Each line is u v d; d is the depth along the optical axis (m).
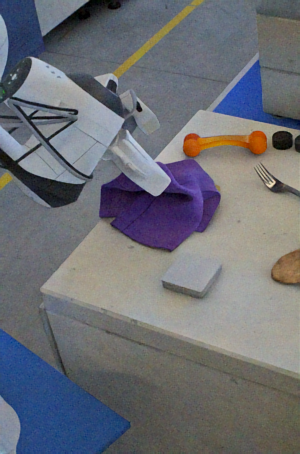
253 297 1.234
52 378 1.298
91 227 2.895
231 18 3.969
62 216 2.962
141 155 1.264
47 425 1.228
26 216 2.989
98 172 3.135
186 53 3.751
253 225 1.357
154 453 1.476
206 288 1.250
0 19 0.940
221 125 1.587
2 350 1.356
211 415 1.290
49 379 1.297
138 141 3.257
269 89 1.702
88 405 1.249
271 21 1.589
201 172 1.427
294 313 1.199
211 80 3.542
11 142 1.032
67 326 1.336
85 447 1.190
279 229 1.341
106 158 1.273
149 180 1.233
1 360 1.340
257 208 1.388
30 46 3.610
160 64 3.702
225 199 1.416
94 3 4.298
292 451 1.241
